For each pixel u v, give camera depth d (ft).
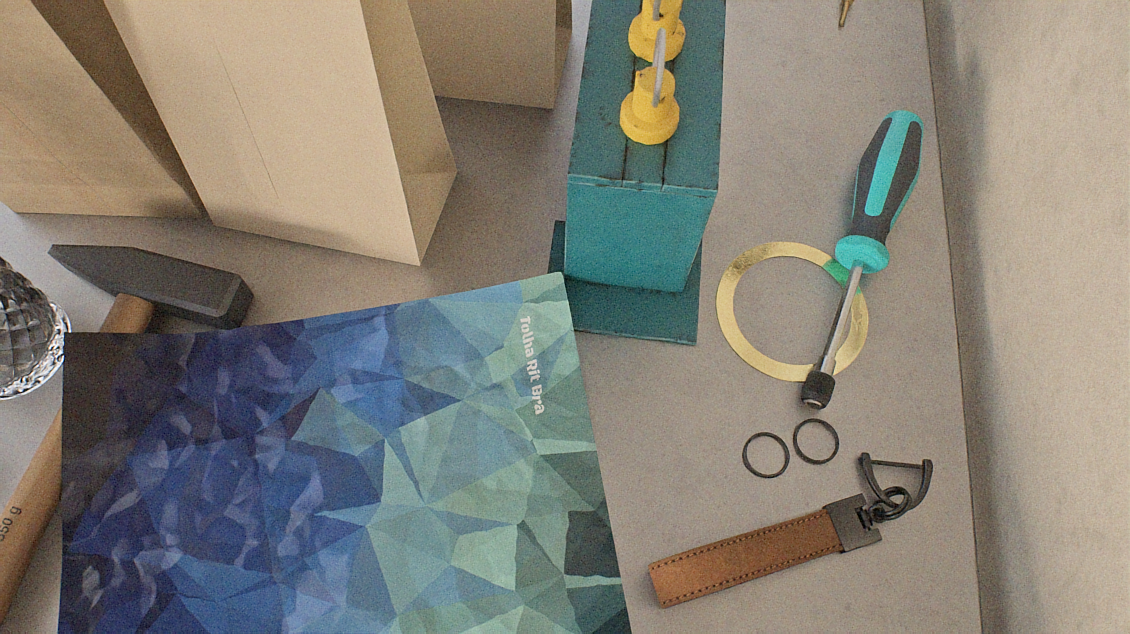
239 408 1.426
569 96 1.738
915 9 1.874
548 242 1.585
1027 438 1.365
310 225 1.507
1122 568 1.084
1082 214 1.278
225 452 1.392
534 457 1.402
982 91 1.685
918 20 1.859
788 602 1.311
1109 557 1.114
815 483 1.396
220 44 1.148
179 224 1.583
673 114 1.220
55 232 1.569
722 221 1.615
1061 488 1.250
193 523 1.339
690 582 1.244
